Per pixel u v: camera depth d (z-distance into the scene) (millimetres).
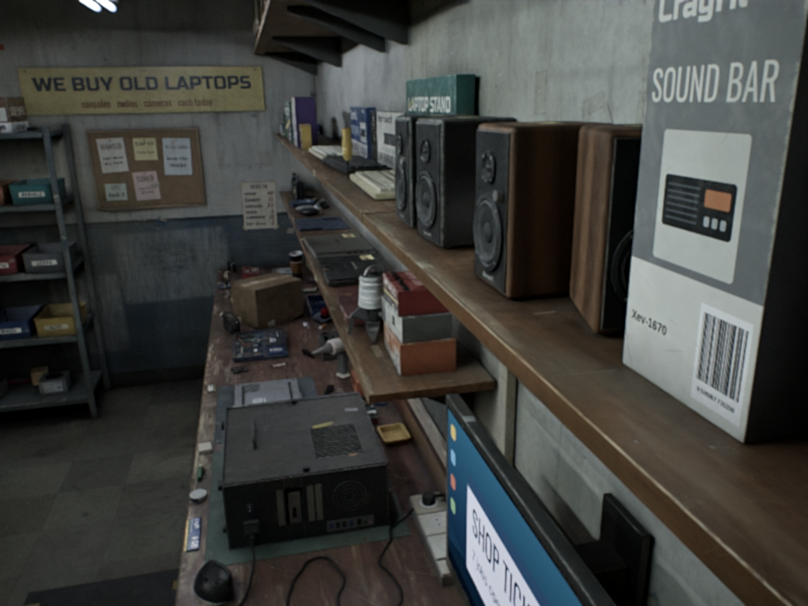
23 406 3865
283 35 2899
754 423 385
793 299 366
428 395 1338
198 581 1469
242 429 1829
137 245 4199
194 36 3938
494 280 685
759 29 348
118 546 2823
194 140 4087
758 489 343
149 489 3235
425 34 1674
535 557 760
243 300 3212
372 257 2327
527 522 776
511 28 1152
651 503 356
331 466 1636
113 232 4144
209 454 2065
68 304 4084
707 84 390
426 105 1520
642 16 781
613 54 848
